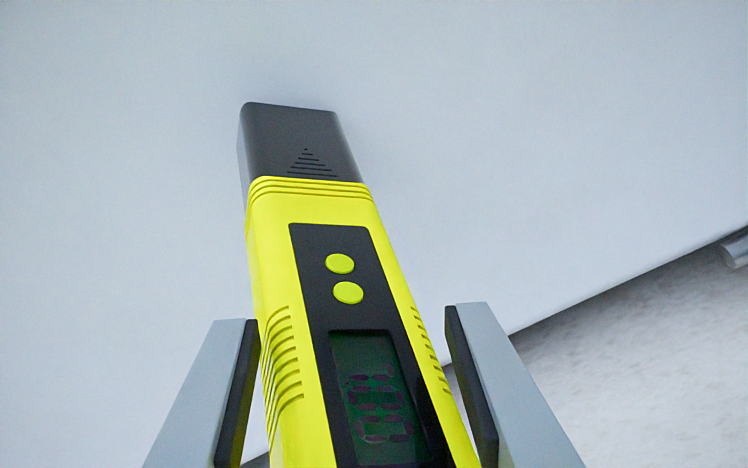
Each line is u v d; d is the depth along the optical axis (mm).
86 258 202
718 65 213
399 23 178
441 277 245
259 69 176
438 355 274
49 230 193
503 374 90
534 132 212
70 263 202
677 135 228
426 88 192
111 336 224
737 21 204
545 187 228
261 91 181
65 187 185
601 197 238
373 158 203
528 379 89
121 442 260
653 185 240
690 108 221
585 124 215
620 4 191
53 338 219
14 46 160
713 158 239
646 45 202
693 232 262
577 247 252
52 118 172
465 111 200
